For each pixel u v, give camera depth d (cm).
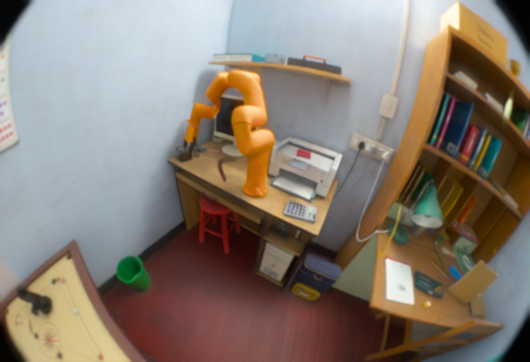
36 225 34.1
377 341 76.4
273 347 79.1
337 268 94.6
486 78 25.7
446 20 24.0
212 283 112.9
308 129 107.1
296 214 76.5
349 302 107.3
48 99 28.5
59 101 34.1
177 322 82.7
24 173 26.1
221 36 95.6
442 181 59.7
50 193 41.4
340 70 67.9
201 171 98.1
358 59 71.5
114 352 25.4
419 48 48.8
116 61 50.3
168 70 78.8
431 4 27.5
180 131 108.6
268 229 97.1
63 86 32.8
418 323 52.2
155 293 95.1
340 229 127.2
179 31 69.0
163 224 124.8
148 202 105.1
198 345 73.2
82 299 34.7
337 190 115.2
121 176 80.3
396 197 65.5
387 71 66.3
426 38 42.9
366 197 105.7
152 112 83.6
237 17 88.3
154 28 56.0
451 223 62.0
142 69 64.9
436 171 68.0
